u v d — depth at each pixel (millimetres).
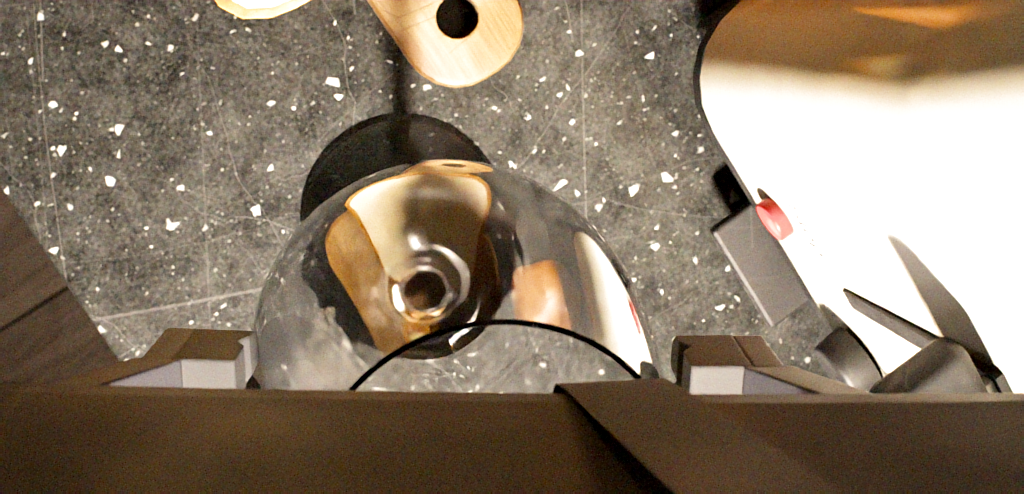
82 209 363
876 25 249
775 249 382
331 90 367
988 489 107
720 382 167
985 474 110
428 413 124
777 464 98
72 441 114
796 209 316
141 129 360
